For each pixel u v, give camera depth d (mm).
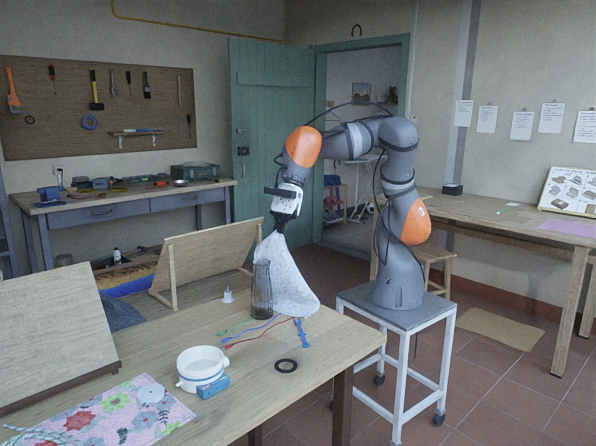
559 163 2854
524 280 3157
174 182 3345
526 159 3000
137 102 3566
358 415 2118
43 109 3099
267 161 4041
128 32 3420
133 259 3511
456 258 3528
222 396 1067
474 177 3296
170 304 1531
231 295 1583
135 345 1290
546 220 2564
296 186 1462
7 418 987
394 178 1667
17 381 1023
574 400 2239
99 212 2965
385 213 1814
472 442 1953
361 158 5466
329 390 2303
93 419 982
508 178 3112
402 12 3493
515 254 3172
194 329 1385
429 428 2036
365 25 3774
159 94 3685
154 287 1589
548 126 2857
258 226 1710
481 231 3244
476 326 2954
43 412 1007
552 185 2802
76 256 3484
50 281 1141
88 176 3425
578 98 2712
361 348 1283
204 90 3998
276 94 3956
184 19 3725
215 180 3583
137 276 1800
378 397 2250
